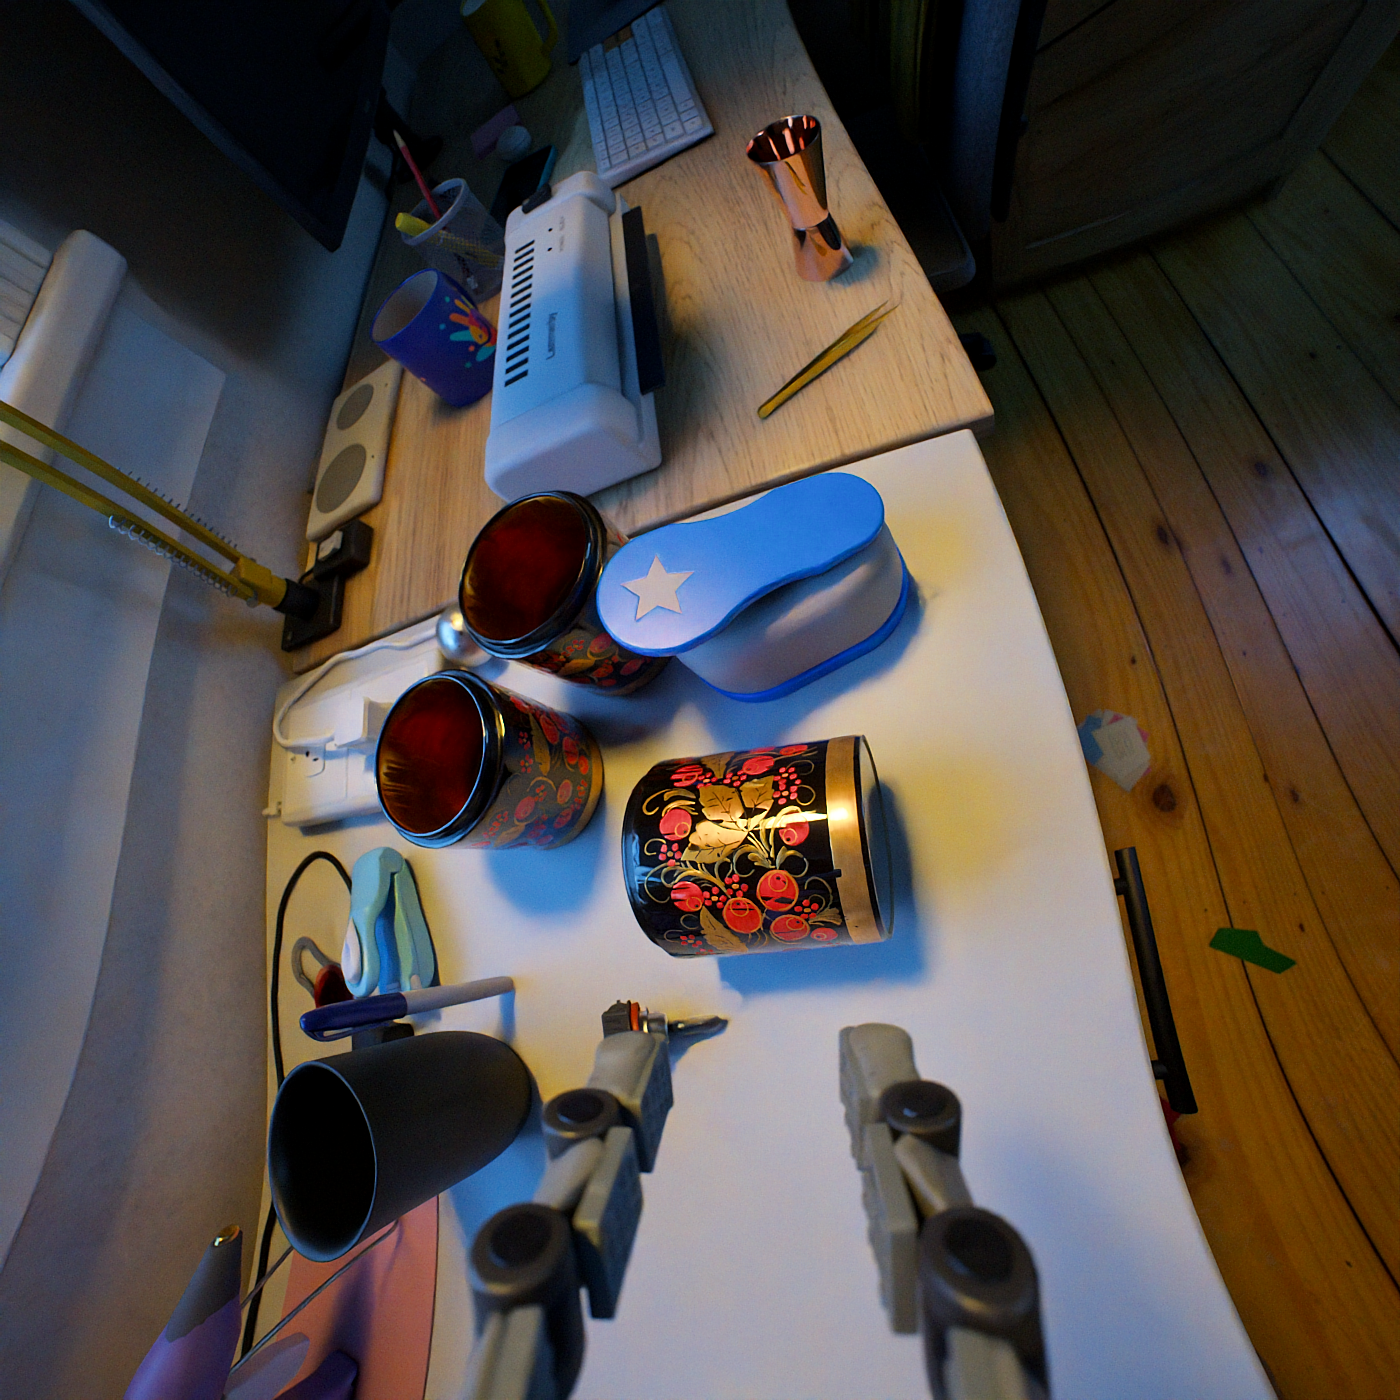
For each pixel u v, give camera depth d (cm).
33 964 31.8
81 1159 33.0
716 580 25.8
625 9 65.7
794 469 36.8
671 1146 27.8
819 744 24.1
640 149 51.4
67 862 34.1
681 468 40.2
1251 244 96.2
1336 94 83.2
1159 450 94.9
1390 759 71.7
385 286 69.6
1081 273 108.7
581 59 63.4
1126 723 87.7
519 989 33.6
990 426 33.8
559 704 37.4
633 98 56.1
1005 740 27.0
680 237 47.5
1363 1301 62.6
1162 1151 20.1
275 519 57.6
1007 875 25.4
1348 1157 64.8
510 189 61.6
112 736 38.1
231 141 39.8
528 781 28.6
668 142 50.9
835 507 25.9
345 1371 30.8
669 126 51.2
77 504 38.8
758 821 22.0
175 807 42.6
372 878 35.8
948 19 53.3
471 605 30.4
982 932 25.2
